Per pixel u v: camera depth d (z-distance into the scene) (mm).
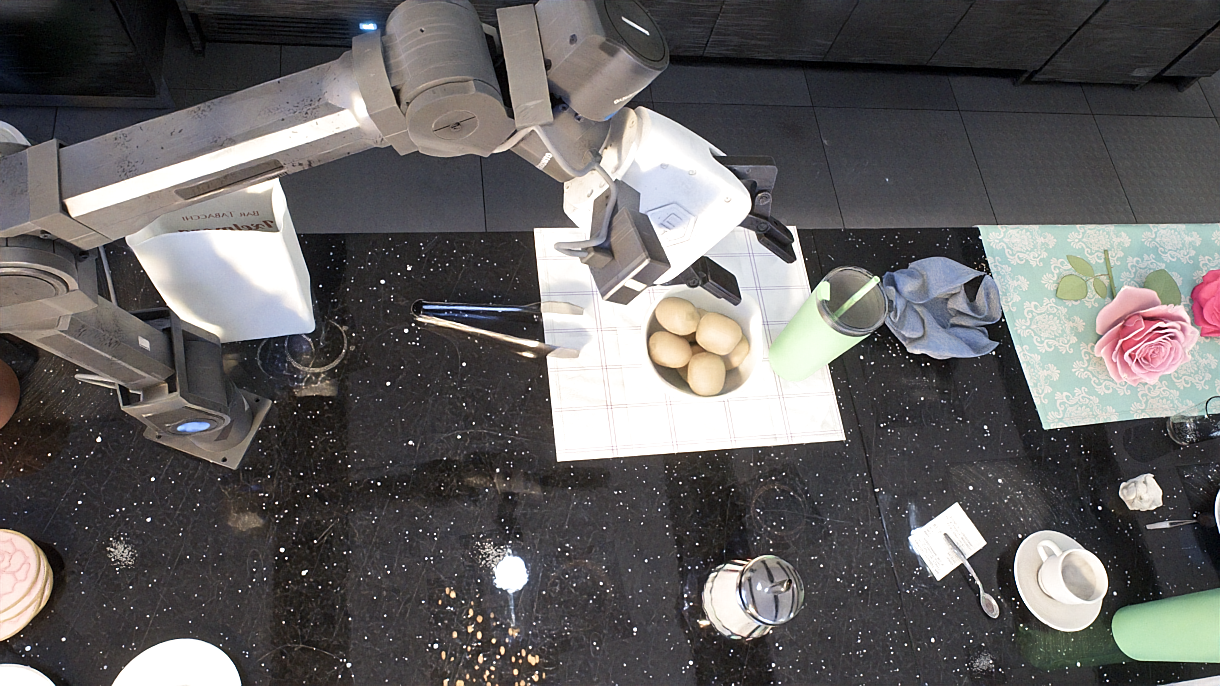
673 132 537
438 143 467
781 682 874
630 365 980
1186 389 1134
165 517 817
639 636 863
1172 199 2602
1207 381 1147
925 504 988
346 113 448
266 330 887
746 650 880
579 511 902
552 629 849
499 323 969
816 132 2414
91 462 823
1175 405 1120
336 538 841
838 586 927
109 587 784
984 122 2568
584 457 925
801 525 947
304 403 887
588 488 914
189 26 2003
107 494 814
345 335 926
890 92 2537
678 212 561
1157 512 1049
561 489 907
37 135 1930
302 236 962
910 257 1128
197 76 2075
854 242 1119
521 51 461
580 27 442
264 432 867
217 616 792
